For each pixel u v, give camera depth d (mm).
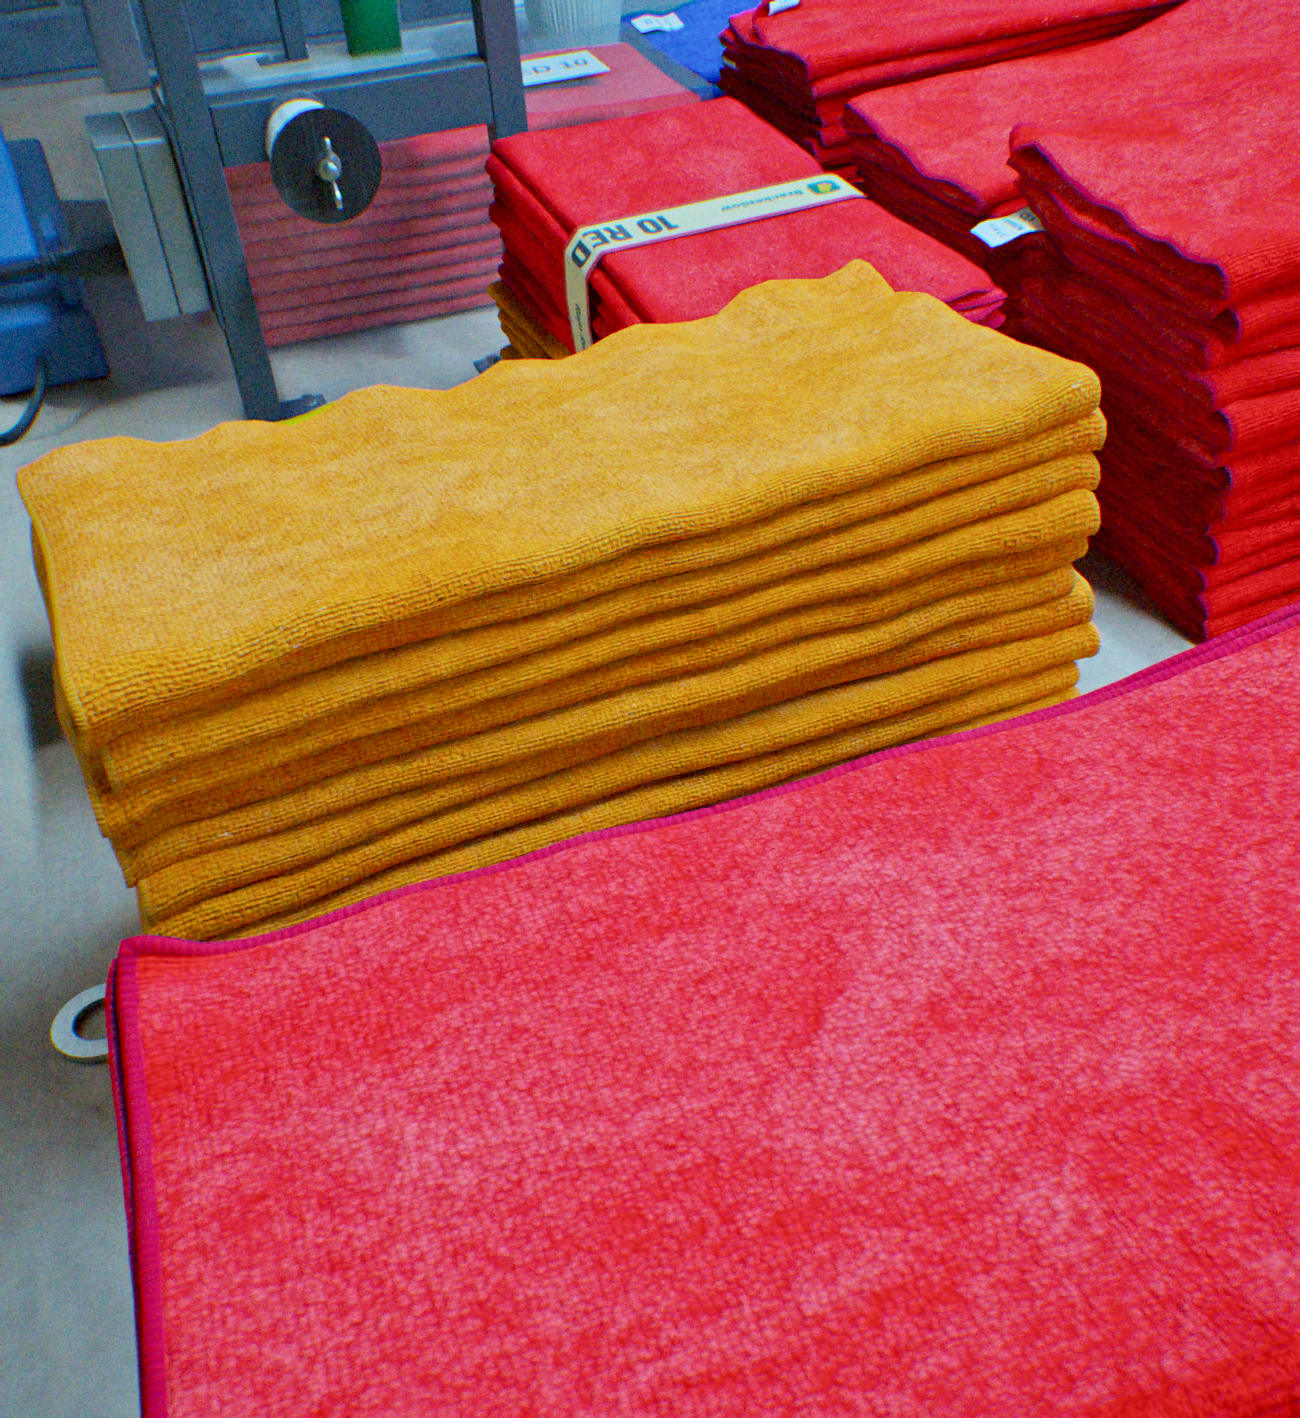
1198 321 827
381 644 545
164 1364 300
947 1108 336
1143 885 388
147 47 3045
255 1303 311
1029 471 623
